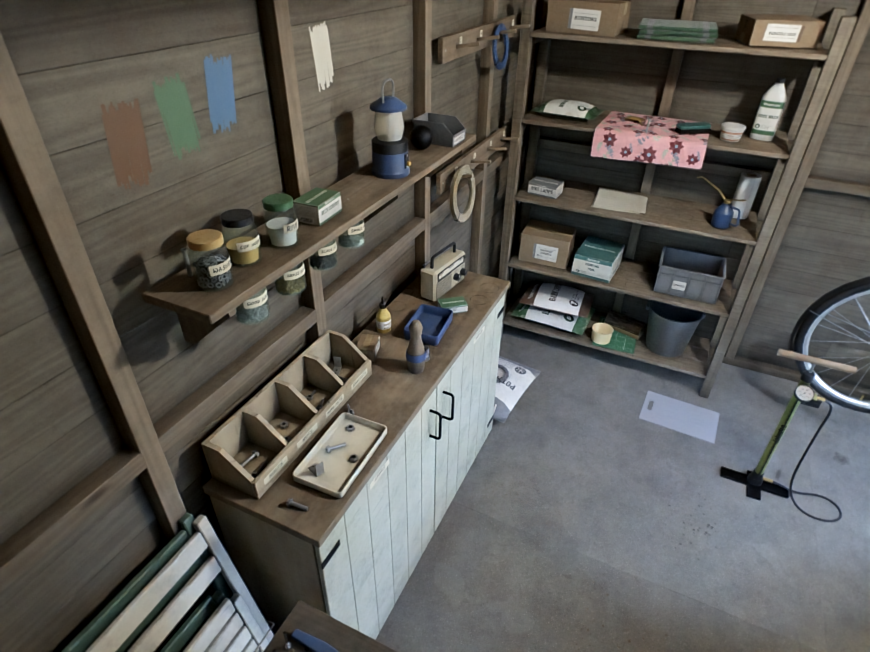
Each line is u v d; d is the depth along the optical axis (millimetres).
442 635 1918
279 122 1311
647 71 2636
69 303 952
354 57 1532
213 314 993
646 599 2034
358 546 1481
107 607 1154
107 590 1223
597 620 1969
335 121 1528
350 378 1593
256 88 1237
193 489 1391
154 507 1271
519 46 2441
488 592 2046
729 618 1983
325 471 1382
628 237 3085
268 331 1499
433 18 1872
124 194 1014
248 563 1489
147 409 1192
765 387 3007
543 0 2672
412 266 2234
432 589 2052
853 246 2639
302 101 1385
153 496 1239
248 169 1278
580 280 2895
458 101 2226
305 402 1471
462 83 2216
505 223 2913
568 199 2796
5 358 901
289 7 1265
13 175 825
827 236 2664
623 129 2470
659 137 2384
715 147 2313
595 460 2569
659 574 2114
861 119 2384
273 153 1339
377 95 1684
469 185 2269
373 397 1610
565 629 1941
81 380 1033
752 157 2630
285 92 1261
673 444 2658
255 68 1219
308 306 1600
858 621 1983
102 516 1158
